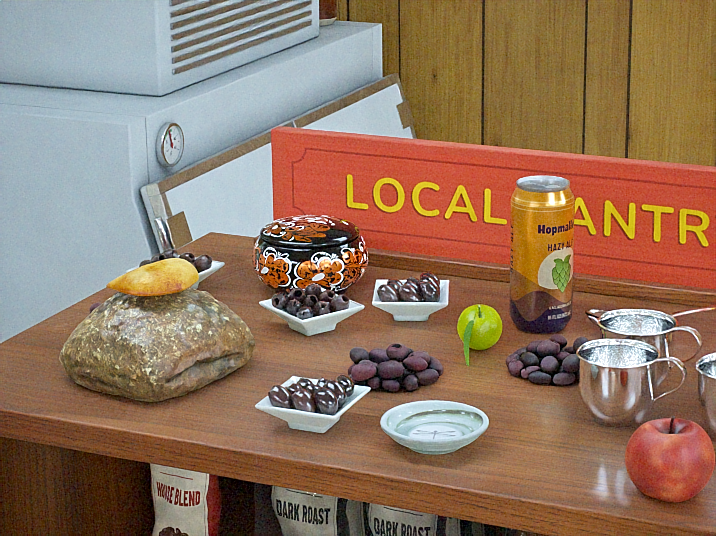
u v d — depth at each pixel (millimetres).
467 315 1888
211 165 3046
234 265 2191
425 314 1983
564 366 1794
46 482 1977
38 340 1946
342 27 3666
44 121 2942
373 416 1731
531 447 1656
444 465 1620
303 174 2200
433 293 1972
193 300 1816
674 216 2021
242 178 3126
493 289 2092
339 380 1715
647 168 2019
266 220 3169
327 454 1646
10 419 1761
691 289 2025
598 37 3706
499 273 2112
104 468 2082
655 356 1704
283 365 1865
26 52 3139
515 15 3766
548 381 1799
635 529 1515
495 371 1841
